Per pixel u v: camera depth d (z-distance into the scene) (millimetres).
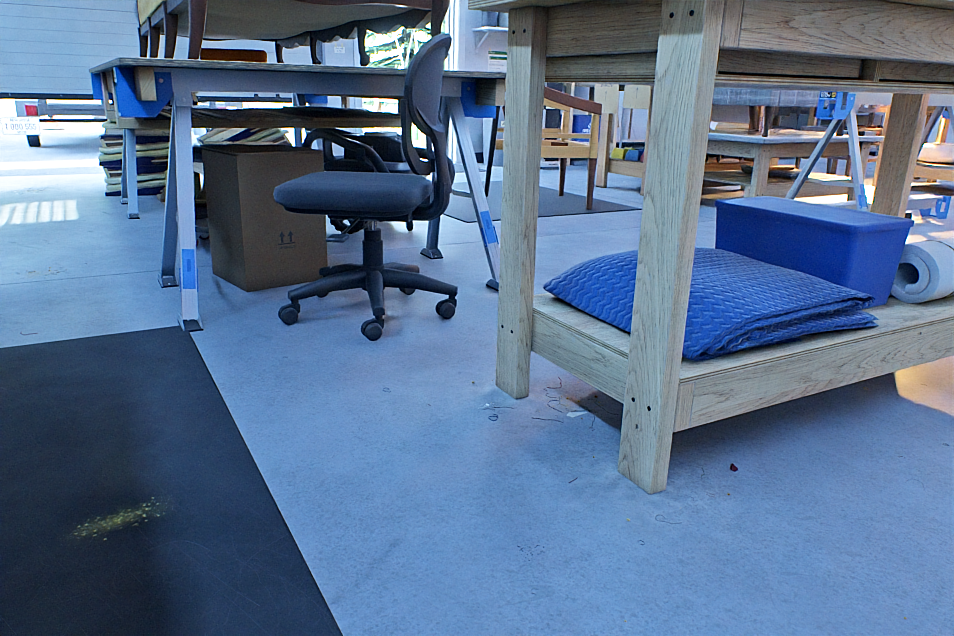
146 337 1911
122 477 1232
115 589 960
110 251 2894
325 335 1978
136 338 1901
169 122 2676
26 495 1172
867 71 1281
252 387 1626
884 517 1180
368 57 2883
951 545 1110
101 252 2873
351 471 1280
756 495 1235
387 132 3302
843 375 1419
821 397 1648
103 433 1384
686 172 1062
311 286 2065
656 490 1232
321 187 1900
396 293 2400
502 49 6598
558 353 1486
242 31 3227
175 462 1285
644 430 1219
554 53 1369
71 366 1704
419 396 1600
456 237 3338
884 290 1612
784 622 938
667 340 1143
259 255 2365
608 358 1341
